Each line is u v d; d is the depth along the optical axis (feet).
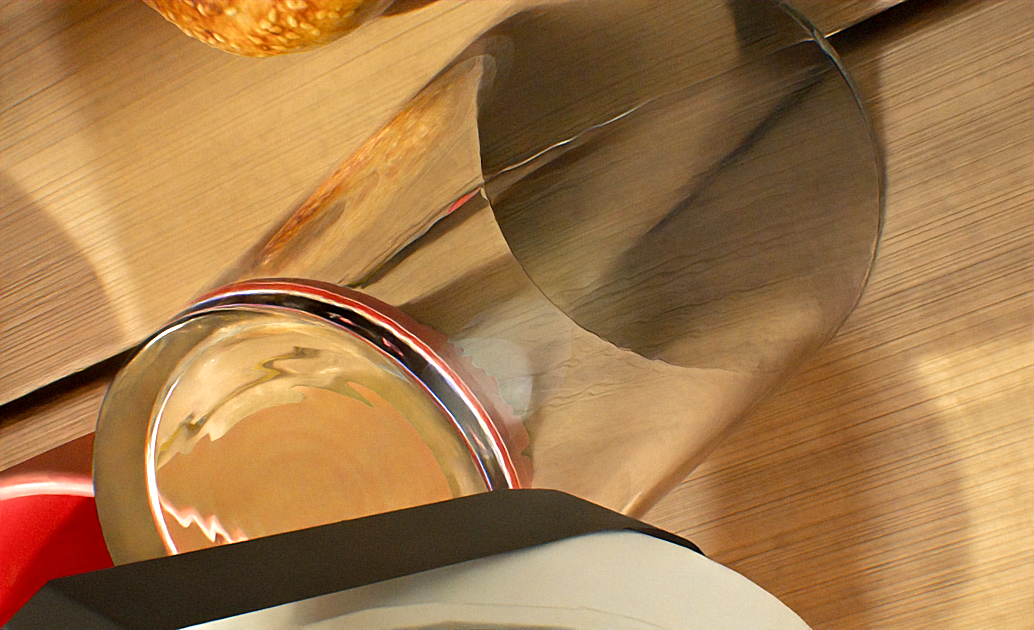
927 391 1.250
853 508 1.299
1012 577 1.274
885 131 1.201
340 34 1.243
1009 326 1.215
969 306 1.220
